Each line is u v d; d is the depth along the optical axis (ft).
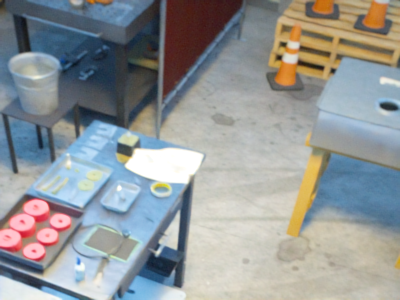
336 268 10.650
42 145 12.588
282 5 17.917
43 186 7.415
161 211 7.242
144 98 14.318
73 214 7.017
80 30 11.093
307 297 10.122
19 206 7.055
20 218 6.795
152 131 13.365
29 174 12.026
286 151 13.110
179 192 7.520
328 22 14.921
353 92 9.734
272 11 18.127
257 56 16.111
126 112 12.179
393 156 9.390
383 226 11.522
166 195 7.420
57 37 16.188
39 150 12.611
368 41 14.299
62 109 11.109
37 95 10.562
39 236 6.690
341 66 10.327
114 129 8.347
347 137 9.476
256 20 17.644
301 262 10.707
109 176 7.553
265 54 16.213
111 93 12.831
